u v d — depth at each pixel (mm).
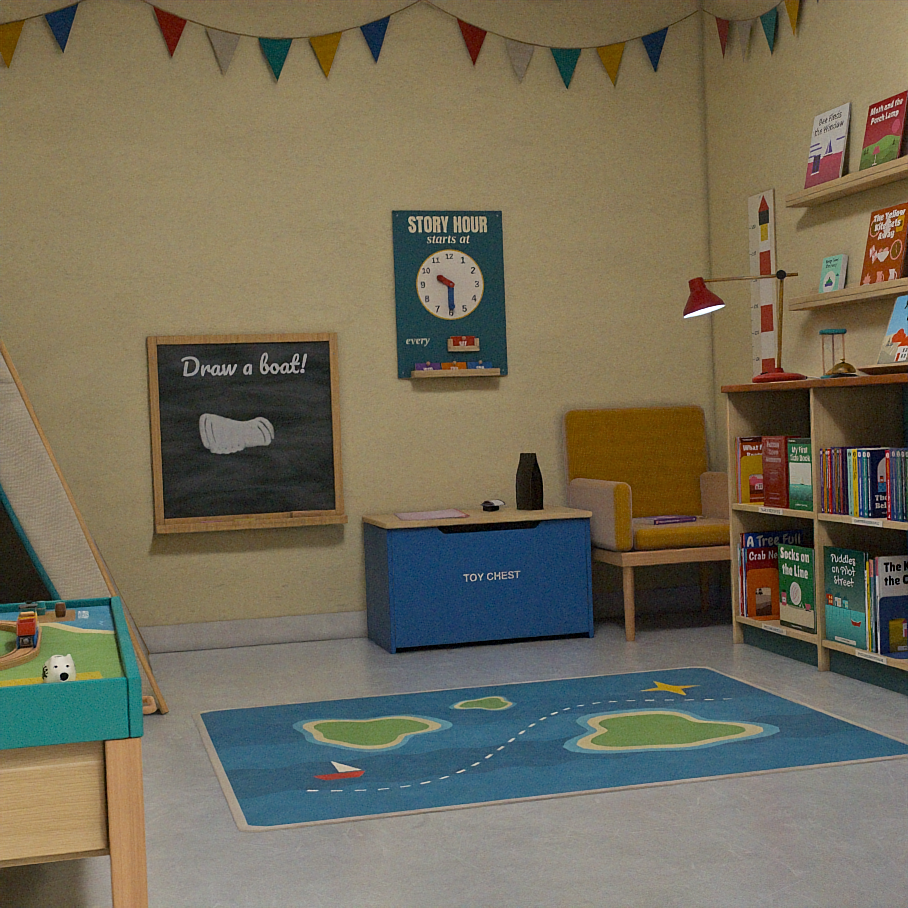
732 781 3077
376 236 5298
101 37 5021
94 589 4097
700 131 5641
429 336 5345
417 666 4637
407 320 5321
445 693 4147
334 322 5261
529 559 5022
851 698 3887
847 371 4273
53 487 4178
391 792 3074
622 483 4958
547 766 3250
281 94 5195
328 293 5254
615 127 5545
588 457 5426
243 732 3726
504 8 5416
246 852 2698
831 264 4708
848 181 4457
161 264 5090
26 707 1941
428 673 4504
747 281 5352
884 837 2644
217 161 5137
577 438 5421
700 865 2522
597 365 5542
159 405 5085
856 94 4562
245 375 5165
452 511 5168
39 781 1982
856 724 3552
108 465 5053
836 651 4249
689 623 5338
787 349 5076
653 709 3822
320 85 5232
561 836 2725
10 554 4759
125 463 5069
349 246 5272
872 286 4350
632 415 5489
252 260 5177
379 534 4998
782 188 5060
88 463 5034
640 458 5481
